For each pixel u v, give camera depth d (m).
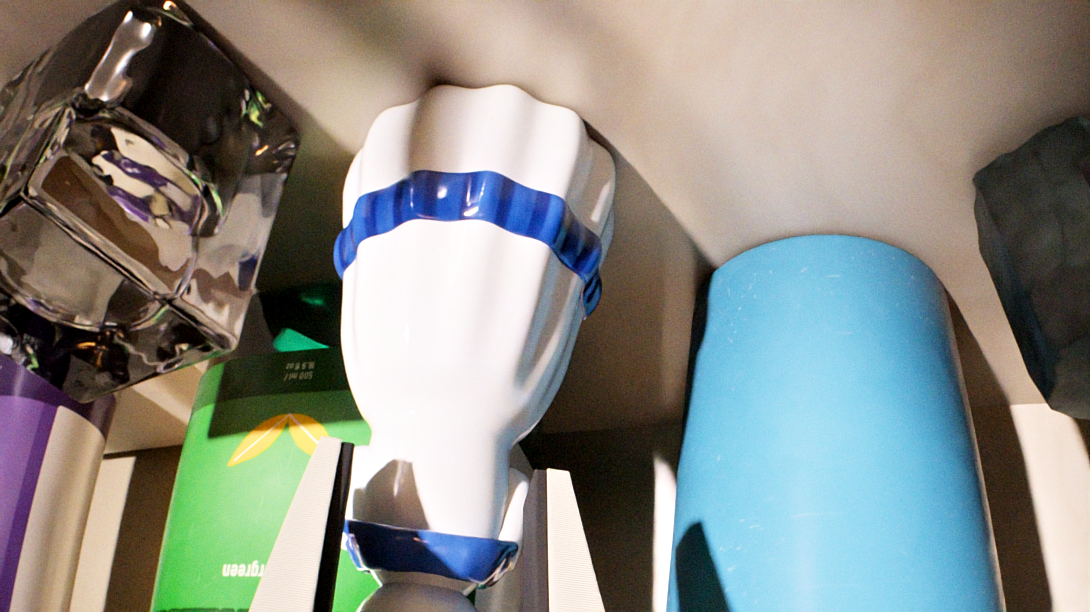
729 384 0.187
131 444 0.327
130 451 0.346
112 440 0.323
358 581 0.173
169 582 0.176
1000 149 0.170
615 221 0.192
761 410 0.179
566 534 0.131
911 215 0.190
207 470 0.184
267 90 0.148
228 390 0.191
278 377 0.190
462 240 0.143
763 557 0.166
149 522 0.331
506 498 0.149
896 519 0.166
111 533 0.332
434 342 0.140
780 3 0.139
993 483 0.267
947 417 0.183
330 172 0.171
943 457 0.177
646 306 0.221
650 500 0.279
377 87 0.151
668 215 0.190
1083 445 0.267
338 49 0.142
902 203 0.186
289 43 0.139
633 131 0.167
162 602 0.175
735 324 0.192
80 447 0.261
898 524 0.165
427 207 0.143
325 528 0.116
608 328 0.230
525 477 0.156
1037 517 0.262
